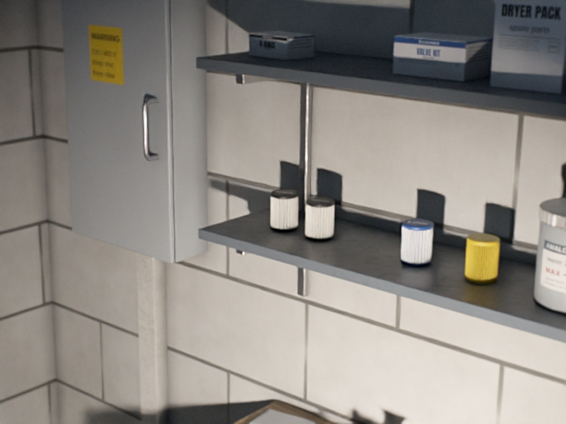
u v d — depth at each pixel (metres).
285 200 1.821
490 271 1.574
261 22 1.964
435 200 1.781
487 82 1.509
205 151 2.134
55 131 2.476
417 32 1.735
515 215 1.682
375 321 1.928
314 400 2.078
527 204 1.663
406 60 1.568
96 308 2.513
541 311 1.467
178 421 2.389
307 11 1.884
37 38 2.448
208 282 2.219
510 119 1.652
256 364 2.171
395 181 1.830
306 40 1.761
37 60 2.461
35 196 2.532
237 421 2.050
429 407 1.884
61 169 2.492
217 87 2.079
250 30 1.987
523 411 1.750
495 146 1.680
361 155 1.869
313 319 2.034
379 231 1.851
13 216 2.491
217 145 2.114
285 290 2.069
